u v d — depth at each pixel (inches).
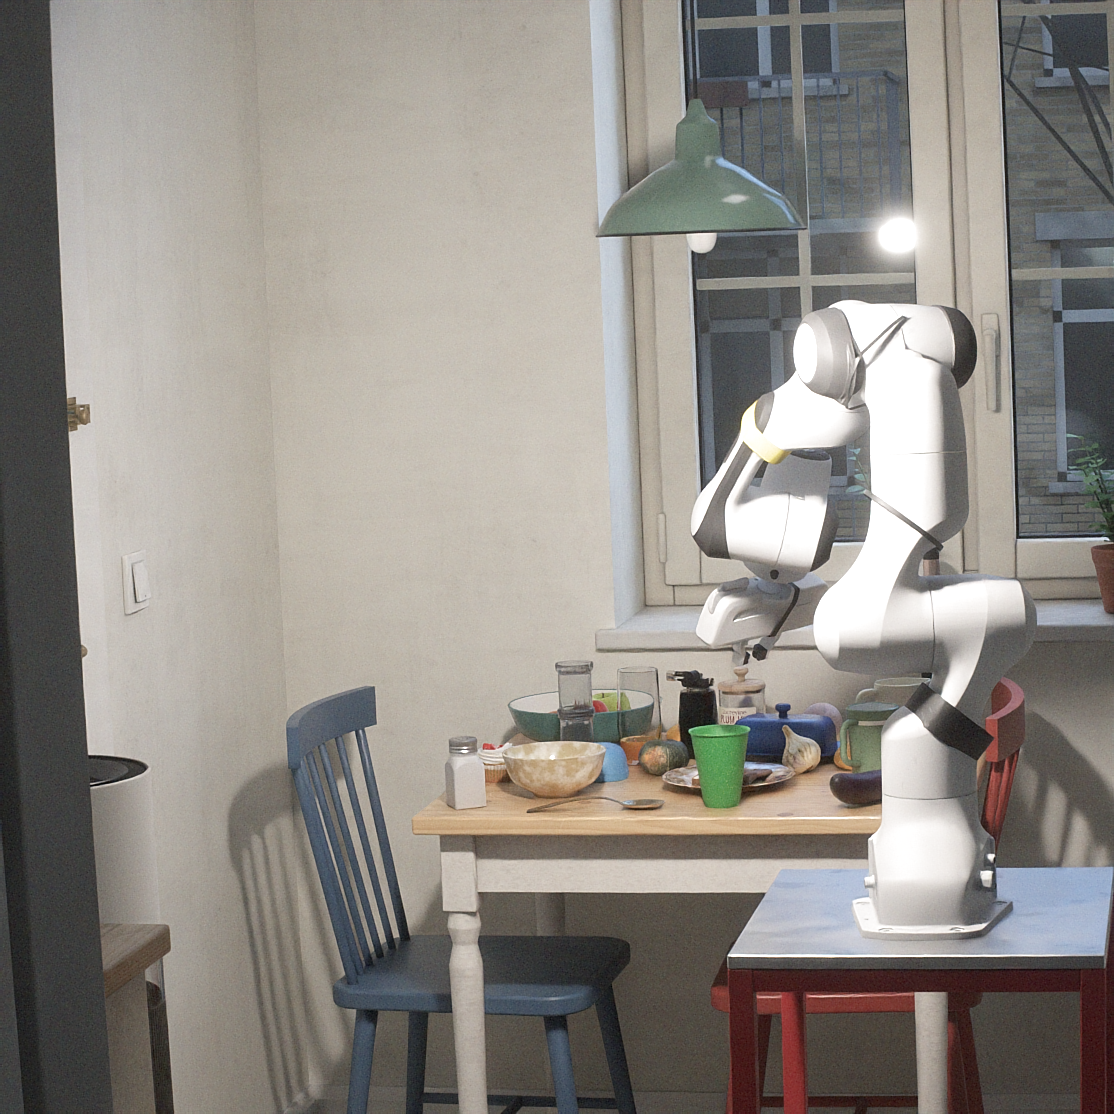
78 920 38.96
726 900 184.92
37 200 37.95
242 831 179.58
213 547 175.27
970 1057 174.15
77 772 38.93
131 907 124.62
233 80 180.19
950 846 129.76
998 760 158.53
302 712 170.80
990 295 186.90
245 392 181.91
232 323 179.54
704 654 183.40
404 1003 166.43
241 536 180.65
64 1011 38.67
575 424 183.39
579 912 186.96
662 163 190.20
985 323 186.78
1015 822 180.64
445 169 183.19
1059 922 129.53
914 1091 183.88
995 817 160.53
